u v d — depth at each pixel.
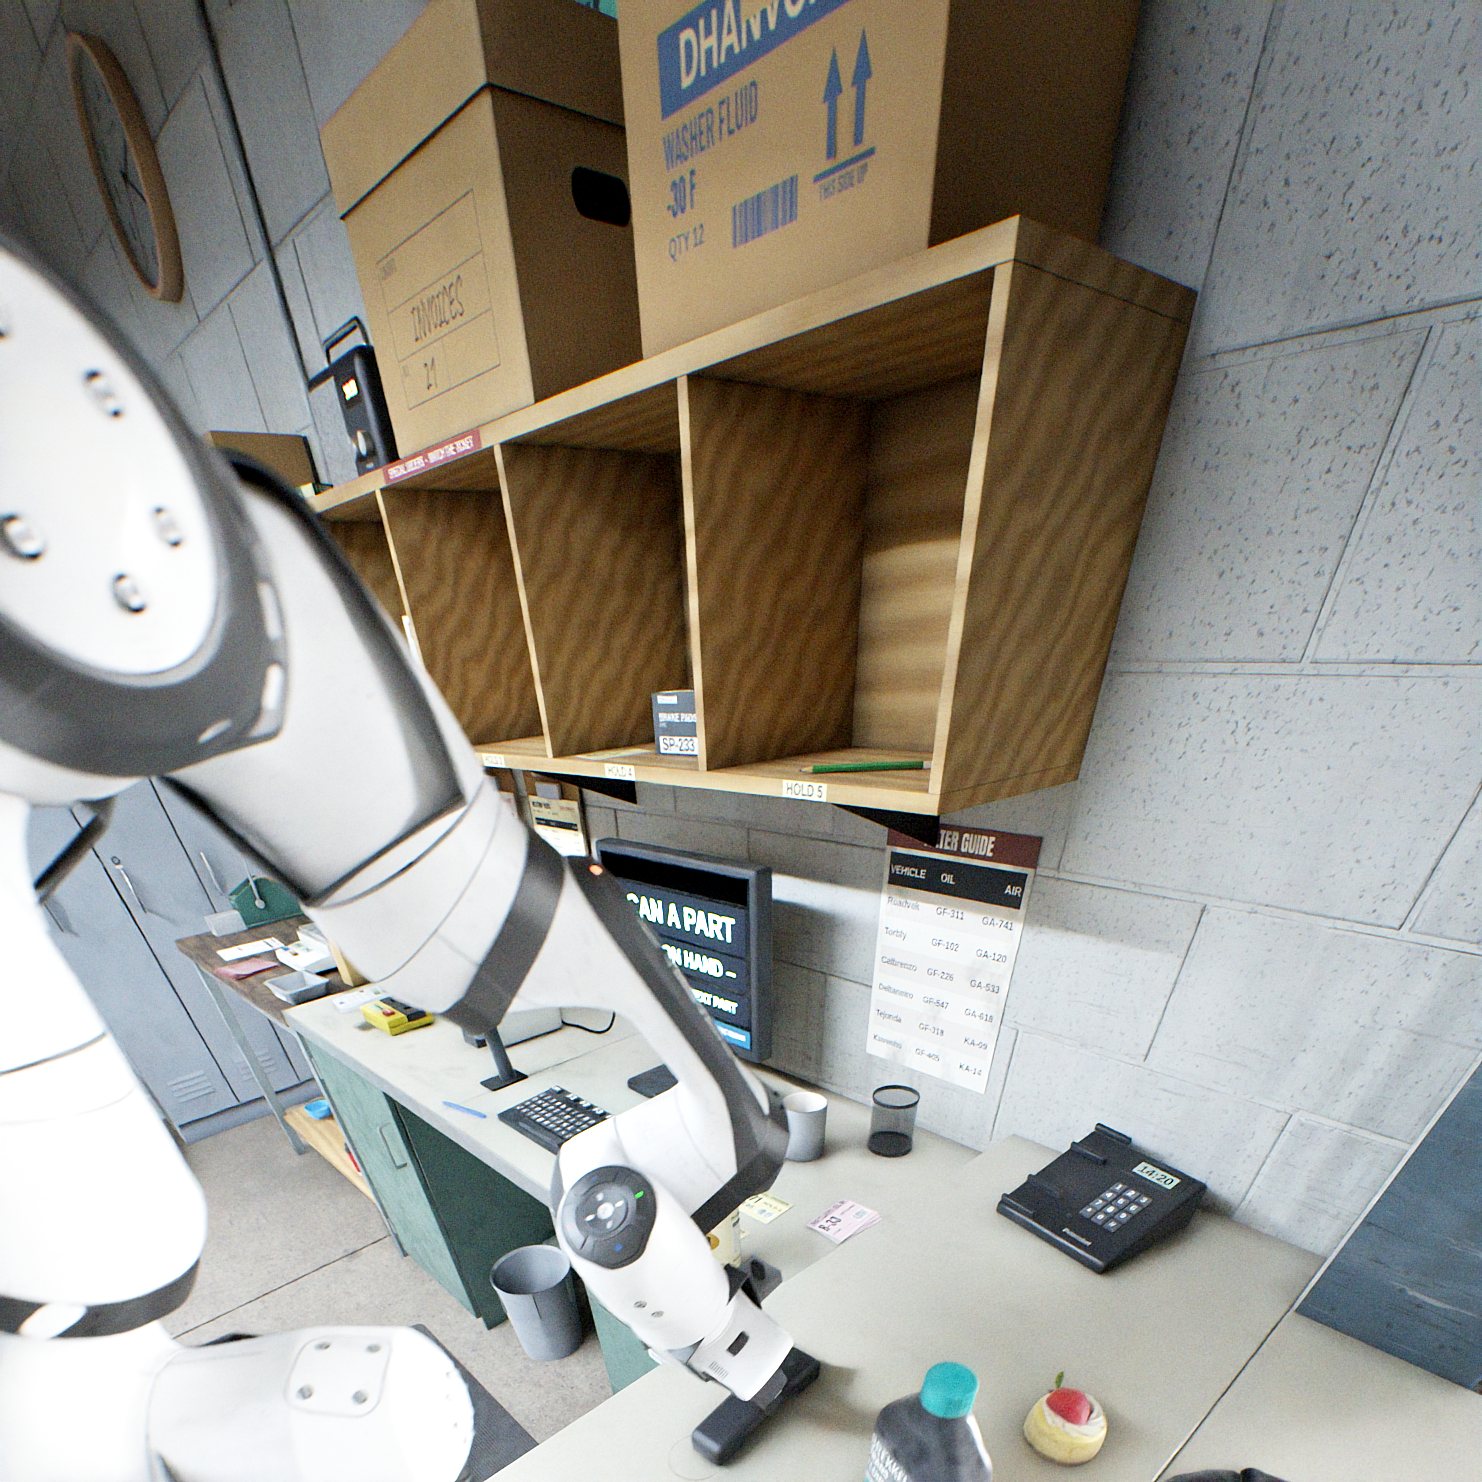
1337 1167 0.878
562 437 0.840
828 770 0.836
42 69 1.442
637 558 1.006
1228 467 0.634
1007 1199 1.004
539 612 0.966
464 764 0.300
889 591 0.876
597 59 0.670
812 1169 1.233
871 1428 0.776
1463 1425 0.742
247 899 2.535
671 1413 0.803
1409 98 0.479
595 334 0.784
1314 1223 0.931
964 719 0.679
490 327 0.770
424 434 0.915
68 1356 0.270
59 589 0.160
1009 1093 1.154
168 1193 0.272
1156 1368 0.816
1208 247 0.574
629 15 0.555
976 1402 0.794
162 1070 3.110
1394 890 0.709
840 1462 0.748
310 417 1.414
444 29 0.635
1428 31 0.461
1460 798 0.644
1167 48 0.535
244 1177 3.116
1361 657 0.641
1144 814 0.825
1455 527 0.566
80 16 1.286
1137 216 0.591
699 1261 0.486
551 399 0.767
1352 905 0.738
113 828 2.604
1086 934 0.942
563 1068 1.559
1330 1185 0.894
